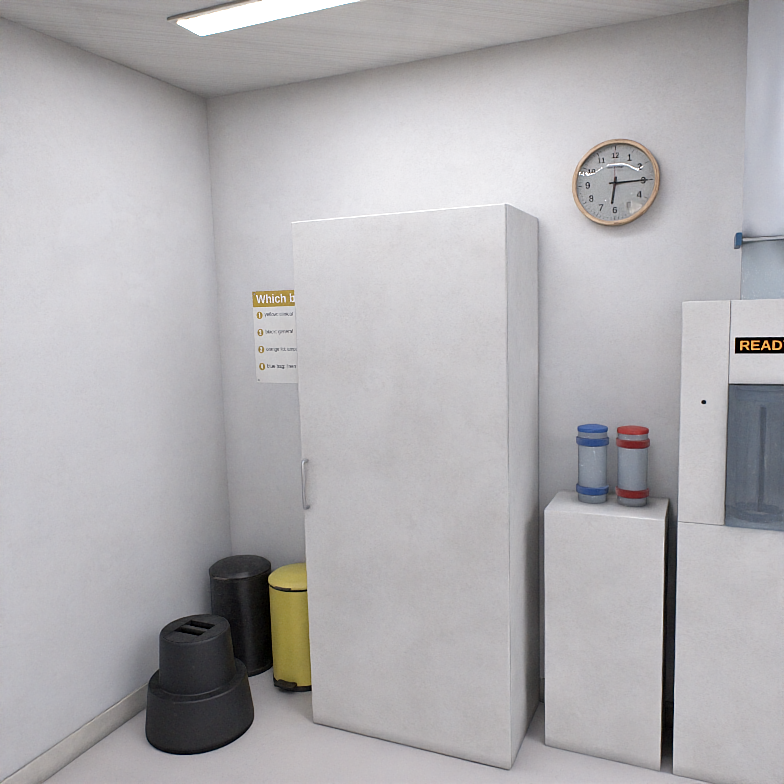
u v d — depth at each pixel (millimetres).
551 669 2585
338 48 2670
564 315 2708
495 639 2455
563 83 2609
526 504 2623
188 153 3145
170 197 3046
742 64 2372
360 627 2673
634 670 2463
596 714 2537
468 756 2553
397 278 2442
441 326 2398
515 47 2663
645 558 2402
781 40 2135
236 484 3439
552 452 2791
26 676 2448
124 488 2843
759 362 2190
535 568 2790
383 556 2596
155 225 2968
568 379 2731
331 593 2707
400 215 2409
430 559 2520
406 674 2616
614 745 2524
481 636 2475
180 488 3147
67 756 2598
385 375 2504
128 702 2870
